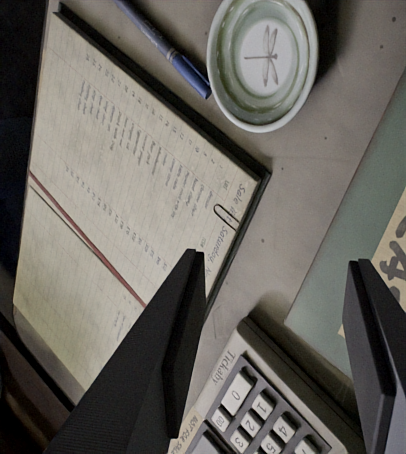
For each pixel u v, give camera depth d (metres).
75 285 0.529
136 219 0.437
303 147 0.335
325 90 0.315
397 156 0.216
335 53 0.305
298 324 0.274
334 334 0.261
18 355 0.682
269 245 0.374
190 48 0.369
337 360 0.265
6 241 1.997
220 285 0.413
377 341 0.067
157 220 0.421
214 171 0.369
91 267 0.502
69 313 0.552
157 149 0.398
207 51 0.335
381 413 0.060
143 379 0.059
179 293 0.077
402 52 0.282
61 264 0.534
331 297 0.256
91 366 0.554
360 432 0.360
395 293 0.234
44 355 0.637
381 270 0.235
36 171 0.510
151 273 0.444
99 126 0.433
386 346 0.064
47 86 0.461
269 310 0.392
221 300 0.420
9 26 1.602
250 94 0.339
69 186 0.483
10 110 1.728
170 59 0.370
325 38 0.306
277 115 0.323
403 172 0.217
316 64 0.292
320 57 0.311
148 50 0.394
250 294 0.399
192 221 0.397
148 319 0.071
